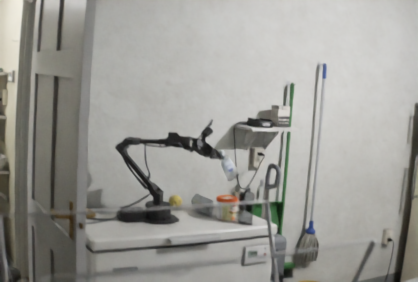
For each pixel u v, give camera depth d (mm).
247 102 3598
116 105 3180
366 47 4045
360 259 4292
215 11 3409
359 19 3982
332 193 4049
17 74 4006
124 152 2930
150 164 3326
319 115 3898
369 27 4039
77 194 2171
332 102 3942
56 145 2487
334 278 4179
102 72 3115
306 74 3801
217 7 3412
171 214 3048
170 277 2739
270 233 1708
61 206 2421
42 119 2728
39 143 2783
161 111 3319
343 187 4095
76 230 2185
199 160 3482
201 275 2825
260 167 3709
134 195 3300
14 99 4141
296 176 3864
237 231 2892
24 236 4163
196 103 3424
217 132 3519
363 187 4199
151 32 3227
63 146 2385
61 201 2419
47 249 2613
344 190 4104
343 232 4157
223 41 3461
